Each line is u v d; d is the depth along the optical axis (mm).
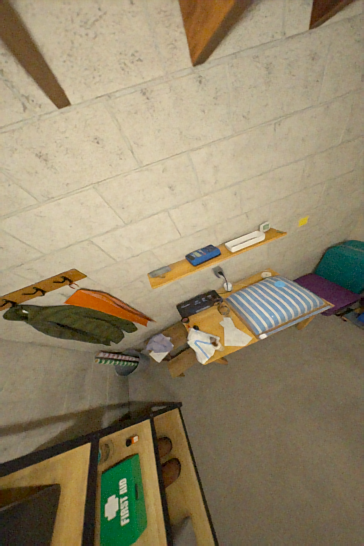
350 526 776
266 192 822
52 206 554
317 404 1125
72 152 475
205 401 1315
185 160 592
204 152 593
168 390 1452
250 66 472
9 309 741
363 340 1340
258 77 496
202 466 1050
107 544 609
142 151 529
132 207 649
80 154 484
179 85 450
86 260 752
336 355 1312
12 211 527
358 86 610
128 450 854
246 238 922
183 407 1324
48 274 738
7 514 422
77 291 795
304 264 1645
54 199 545
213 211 795
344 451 945
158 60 407
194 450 1116
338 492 851
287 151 701
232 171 681
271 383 1287
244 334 1004
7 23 190
